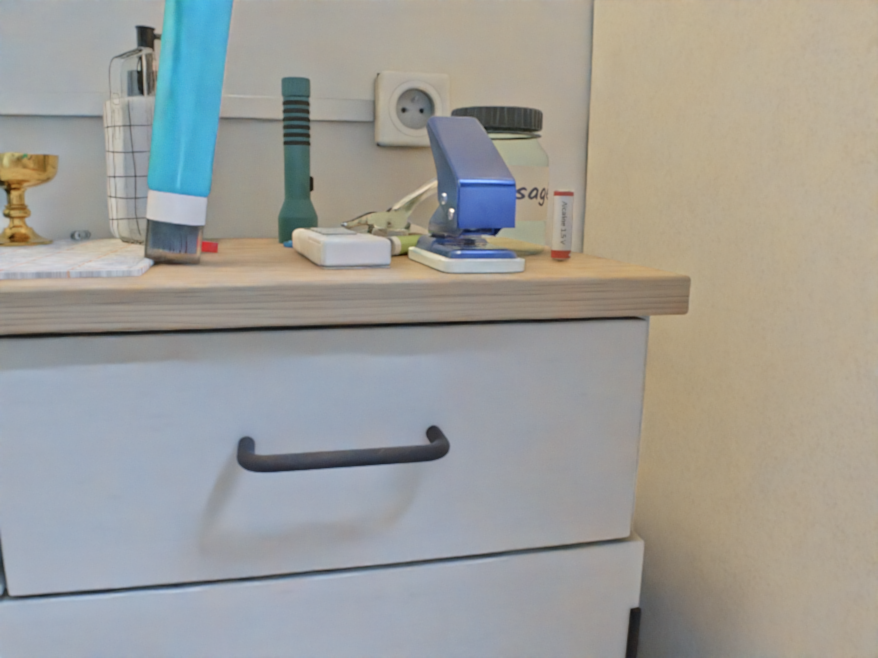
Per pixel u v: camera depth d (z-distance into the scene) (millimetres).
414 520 430
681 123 598
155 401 381
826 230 442
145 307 359
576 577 465
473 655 459
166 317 363
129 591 402
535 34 747
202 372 384
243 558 410
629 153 688
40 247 531
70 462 377
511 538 448
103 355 370
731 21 525
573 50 760
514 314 405
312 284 377
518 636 464
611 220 730
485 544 444
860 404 419
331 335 396
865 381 415
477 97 747
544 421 437
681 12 589
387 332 403
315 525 416
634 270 450
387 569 434
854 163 417
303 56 699
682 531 615
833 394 440
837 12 422
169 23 413
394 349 406
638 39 661
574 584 466
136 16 658
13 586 383
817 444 455
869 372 411
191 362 382
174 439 388
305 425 403
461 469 430
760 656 513
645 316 461
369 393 408
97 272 382
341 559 424
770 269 495
